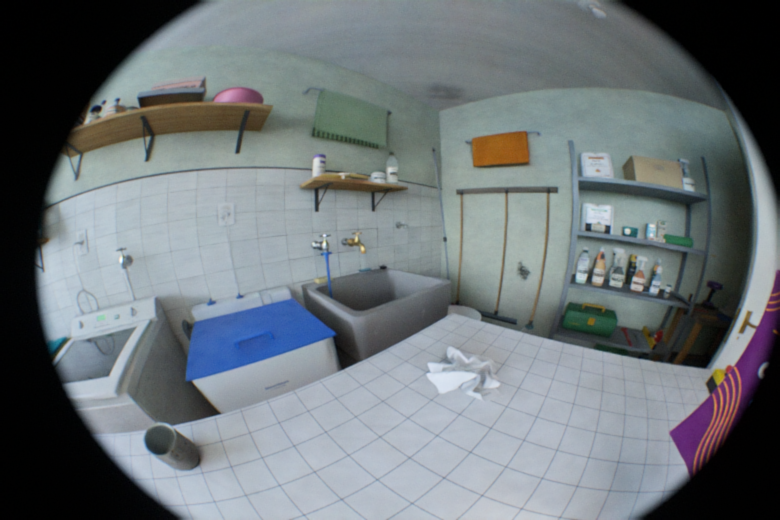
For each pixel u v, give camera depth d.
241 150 0.646
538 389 0.293
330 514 0.064
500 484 0.113
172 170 0.421
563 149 1.034
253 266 0.839
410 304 0.880
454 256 1.897
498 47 0.540
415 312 0.921
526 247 1.437
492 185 1.496
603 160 0.729
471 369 0.356
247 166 0.699
